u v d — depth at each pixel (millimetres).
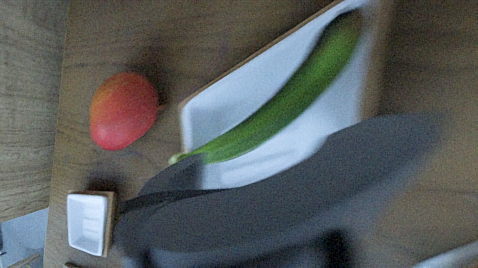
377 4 95
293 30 114
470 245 116
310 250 69
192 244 69
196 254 67
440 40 101
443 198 117
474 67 98
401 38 107
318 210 54
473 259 115
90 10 214
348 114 107
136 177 258
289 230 56
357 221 61
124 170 266
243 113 149
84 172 322
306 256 72
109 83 182
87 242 353
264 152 151
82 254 429
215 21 153
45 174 439
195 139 164
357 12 88
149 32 185
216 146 147
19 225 2511
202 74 171
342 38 92
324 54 97
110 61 221
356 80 101
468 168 109
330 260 60
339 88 107
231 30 149
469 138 105
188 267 73
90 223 334
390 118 70
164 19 174
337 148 66
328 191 56
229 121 156
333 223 59
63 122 310
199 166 118
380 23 97
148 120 194
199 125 161
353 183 54
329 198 55
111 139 207
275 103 116
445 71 103
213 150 149
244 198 71
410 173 54
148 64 196
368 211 59
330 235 60
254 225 61
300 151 138
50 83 318
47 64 297
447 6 97
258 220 62
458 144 108
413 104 112
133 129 196
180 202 89
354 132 71
